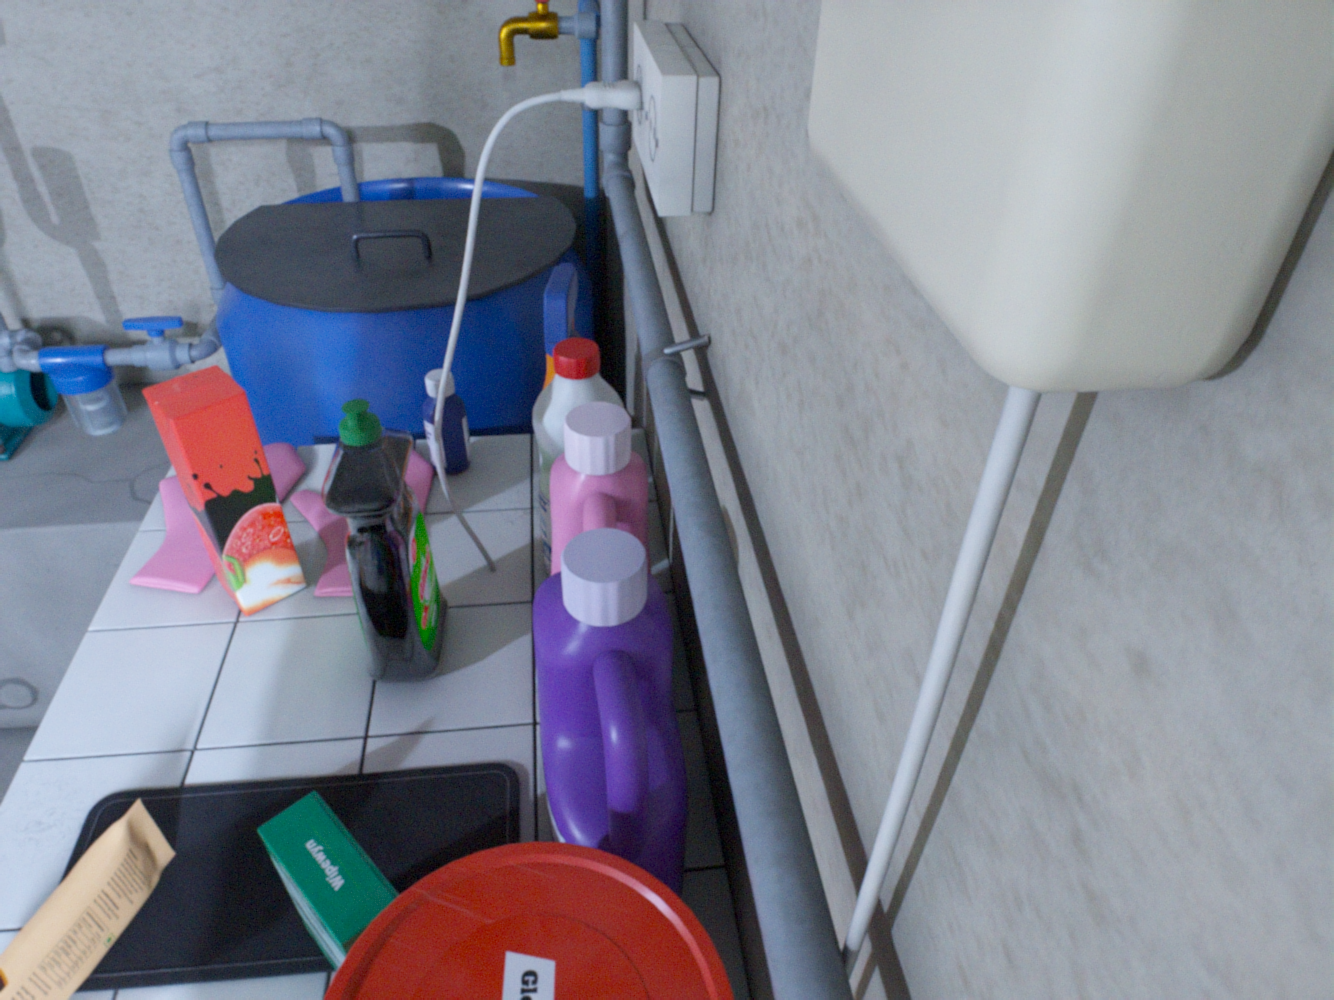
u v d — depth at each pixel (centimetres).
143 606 86.7
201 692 78.6
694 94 52.5
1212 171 10.8
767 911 31.4
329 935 49.7
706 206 57.1
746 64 45.7
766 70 41.7
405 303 111.6
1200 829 15.0
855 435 32.2
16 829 67.3
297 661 81.8
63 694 77.8
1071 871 19.2
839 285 33.0
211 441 75.0
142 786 70.9
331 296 112.7
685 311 72.6
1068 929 19.4
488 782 72.0
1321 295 12.0
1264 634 13.4
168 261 161.7
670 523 91.9
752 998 59.7
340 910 49.2
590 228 154.9
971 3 12.3
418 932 44.2
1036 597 20.2
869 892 27.6
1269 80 10.2
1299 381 12.4
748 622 42.4
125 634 83.7
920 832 28.0
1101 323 12.0
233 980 59.3
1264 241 11.6
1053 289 11.8
